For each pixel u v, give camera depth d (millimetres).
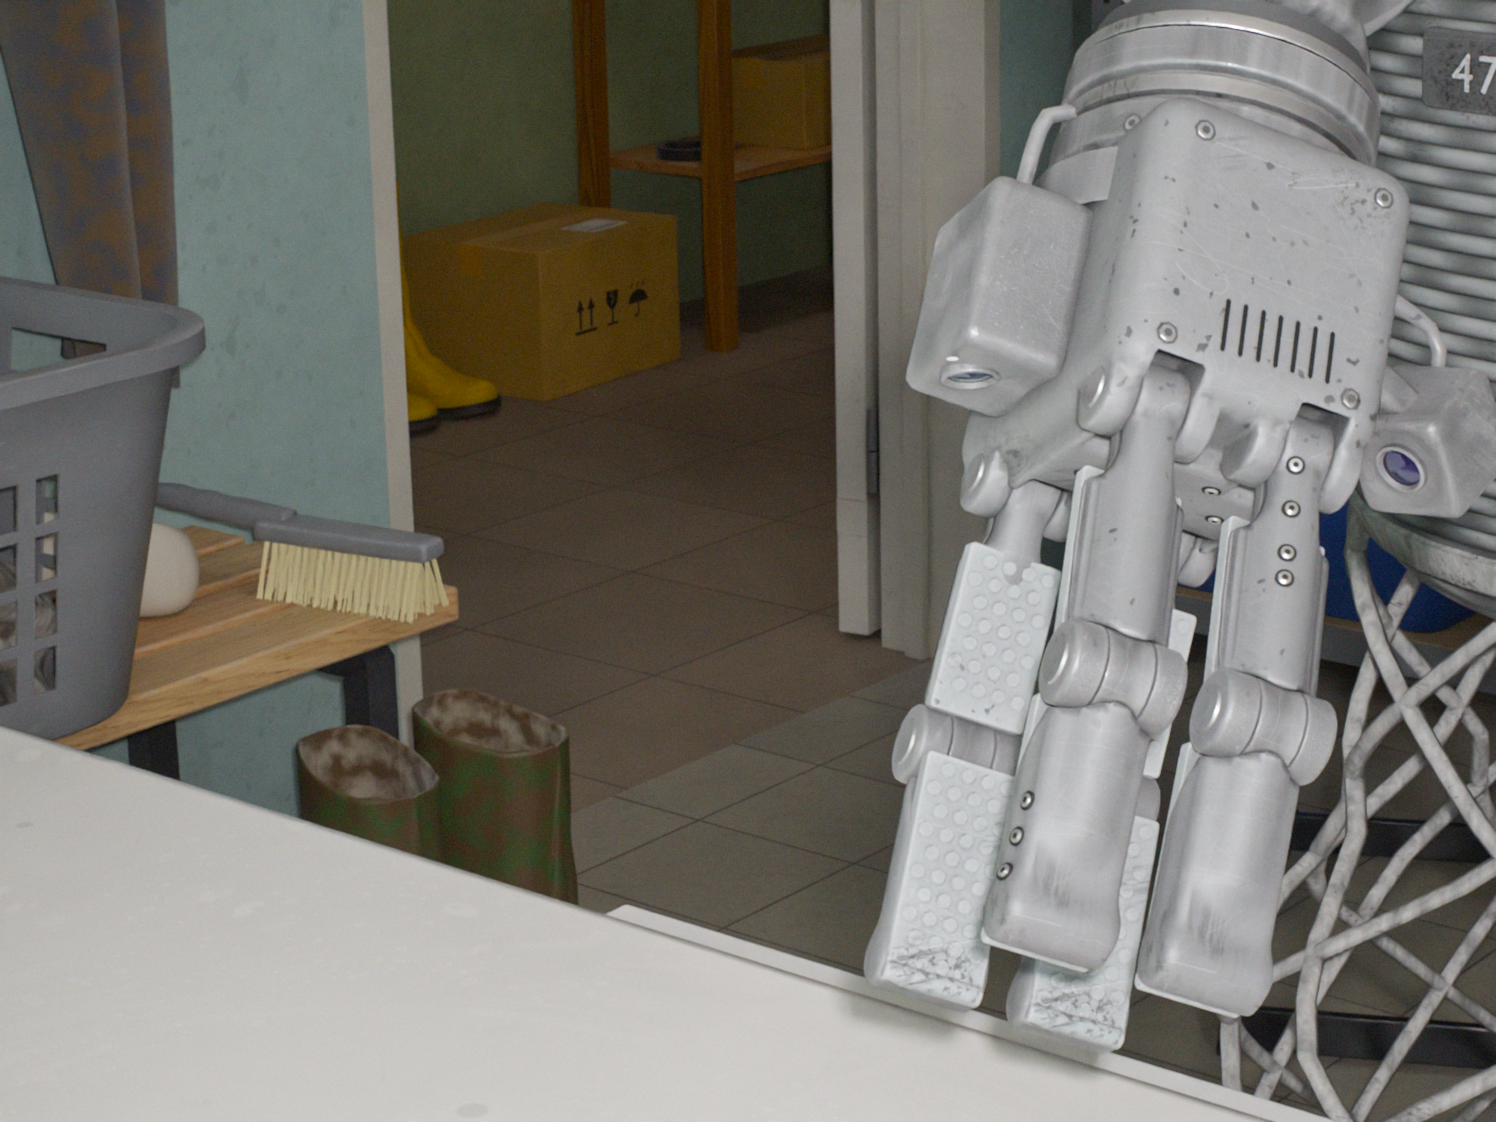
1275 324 583
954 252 611
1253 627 570
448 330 5086
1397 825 3070
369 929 819
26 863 868
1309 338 585
